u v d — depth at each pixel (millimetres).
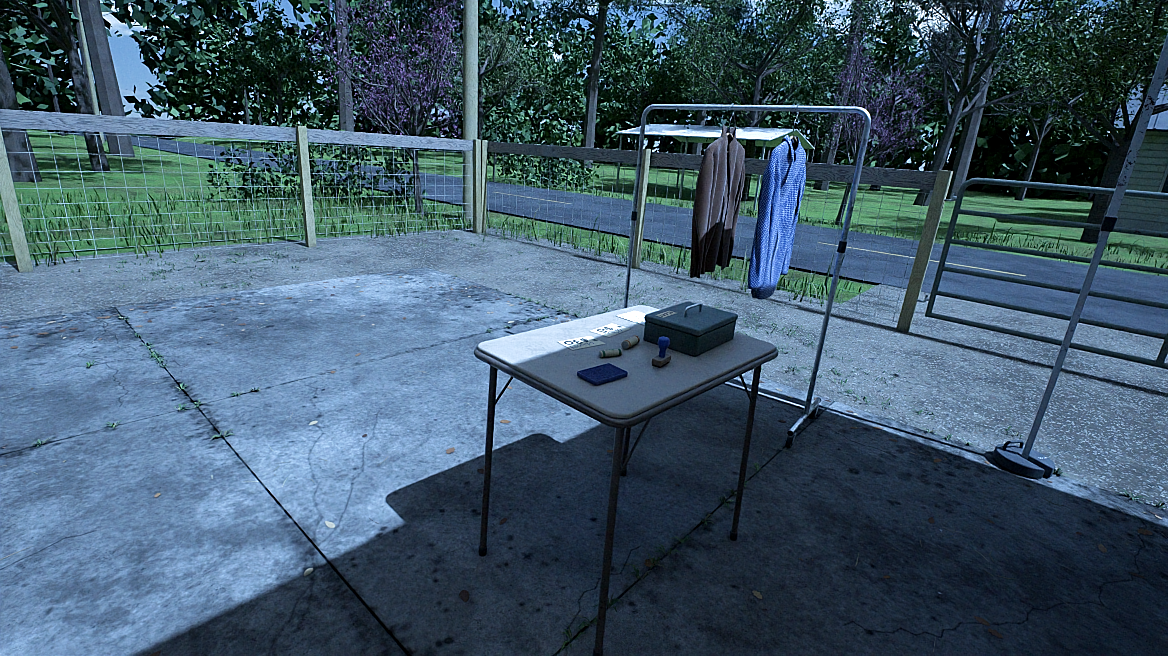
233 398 2583
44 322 3354
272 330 3502
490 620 1474
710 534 1879
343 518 1827
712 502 2058
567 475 2166
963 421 2894
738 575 1699
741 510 2022
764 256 2422
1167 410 3225
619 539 1825
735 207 2840
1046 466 2378
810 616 1559
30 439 2125
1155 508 2195
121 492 1864
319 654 1337
